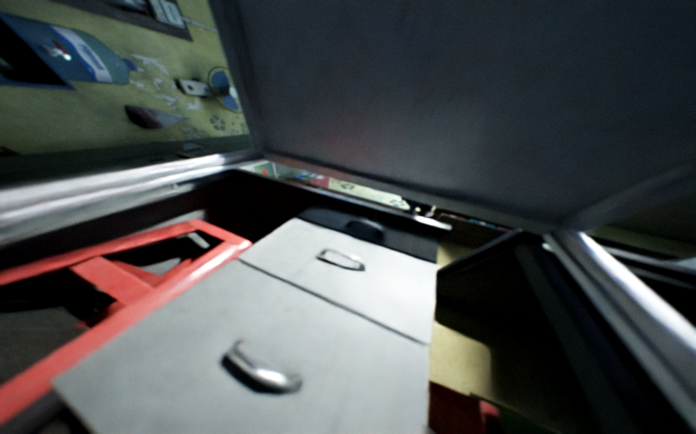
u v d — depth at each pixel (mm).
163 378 186
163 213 513
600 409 187
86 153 896
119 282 325
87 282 445
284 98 400
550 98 244
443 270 652
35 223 351
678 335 176
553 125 263
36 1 829
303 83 359
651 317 192
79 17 931
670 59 190
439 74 270
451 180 390
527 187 340
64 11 892
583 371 212
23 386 200
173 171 356
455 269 610
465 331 728
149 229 503
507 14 209
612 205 288
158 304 299
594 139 257
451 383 582
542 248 386
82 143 1143
